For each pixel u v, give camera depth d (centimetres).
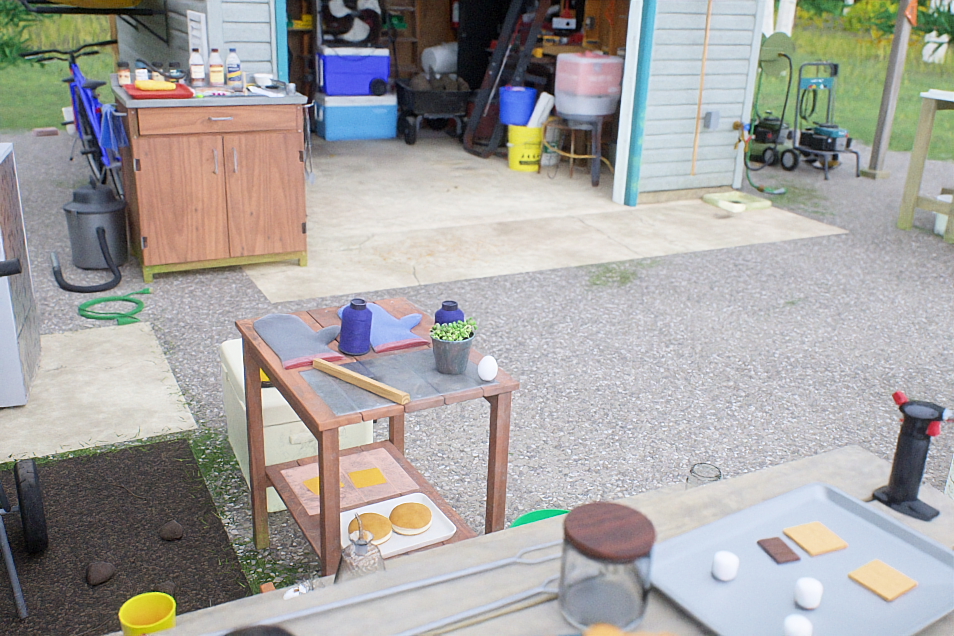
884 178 783.5
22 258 336.5
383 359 209.2
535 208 632.3
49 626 217.1
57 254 490.8
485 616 113.1
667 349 397.0
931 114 587.1
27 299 340.1
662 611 115.1
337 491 187.3
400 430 259.1
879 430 331.8
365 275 477.8
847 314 449.9
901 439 137.7
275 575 238.5
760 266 521.8
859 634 112.0
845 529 133.8
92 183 459.3
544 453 305.8
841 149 774.1
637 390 356.1
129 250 493.7
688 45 628.8
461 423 324.0
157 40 640.5
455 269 493.7
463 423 324.0
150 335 389.2
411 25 916.0
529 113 745.5
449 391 194.5
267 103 446.4
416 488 237.3
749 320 436.1
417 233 559.2
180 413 322.7
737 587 119.9
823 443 320.5
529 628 111.1
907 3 734.8
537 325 418.7
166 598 142.4
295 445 260.1
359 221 580.7
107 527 256.0
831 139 767.1
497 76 814.9
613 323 425.1
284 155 460.8
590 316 432.7
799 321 437.7
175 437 306.2
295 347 211.2
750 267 519.1
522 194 671.8
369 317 208.0
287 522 261.8
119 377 348.6
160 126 428.9
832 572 123.8
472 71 900.6
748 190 716.6
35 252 492.6
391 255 513.5
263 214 465.8
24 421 312.6
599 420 330.0
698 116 637.3
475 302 444.5
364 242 536.0
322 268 486.1
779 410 344.3
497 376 202.9
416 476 243.0
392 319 230.5
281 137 457.1
